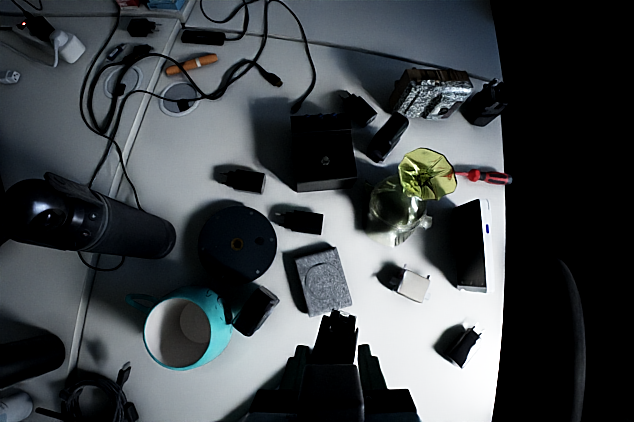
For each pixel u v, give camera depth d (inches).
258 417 5.01
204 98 20.56
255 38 22.10
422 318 17.95
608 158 55.99
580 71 61.58
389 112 21.19
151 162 19.21
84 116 19.07
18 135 18.44
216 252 17.24
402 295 17.75
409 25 23.17
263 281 17.91
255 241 17.69
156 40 20.90
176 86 20.64
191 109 20.22
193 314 16.93
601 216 52.37
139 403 15.69
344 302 17.16
